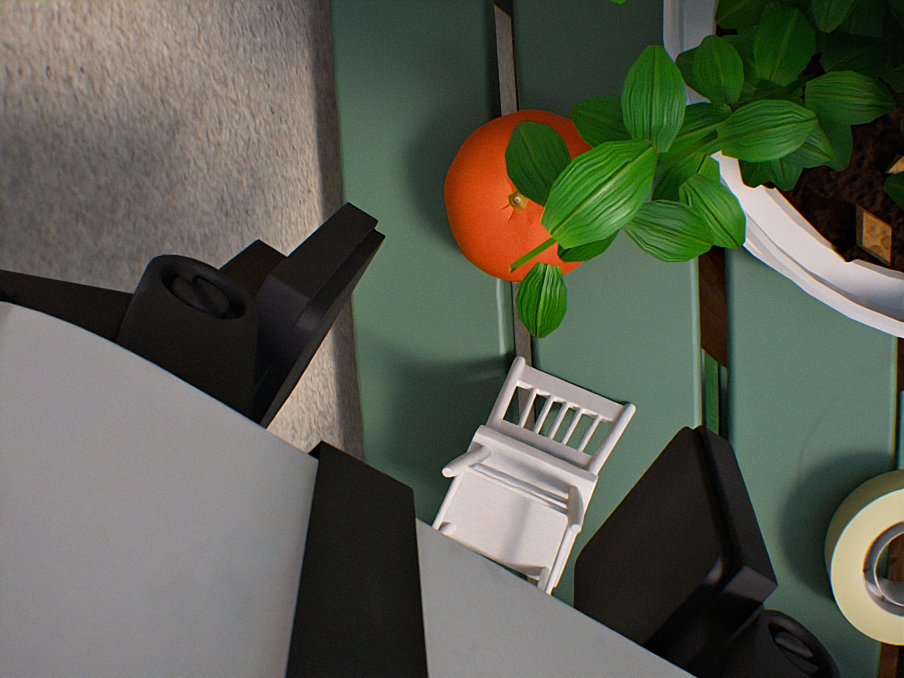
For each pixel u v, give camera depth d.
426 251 0.319
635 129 0.093
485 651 0.053
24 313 0.058
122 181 0.228
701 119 0.111
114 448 0.050
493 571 0.064
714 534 0.106
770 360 0.294
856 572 0.277
